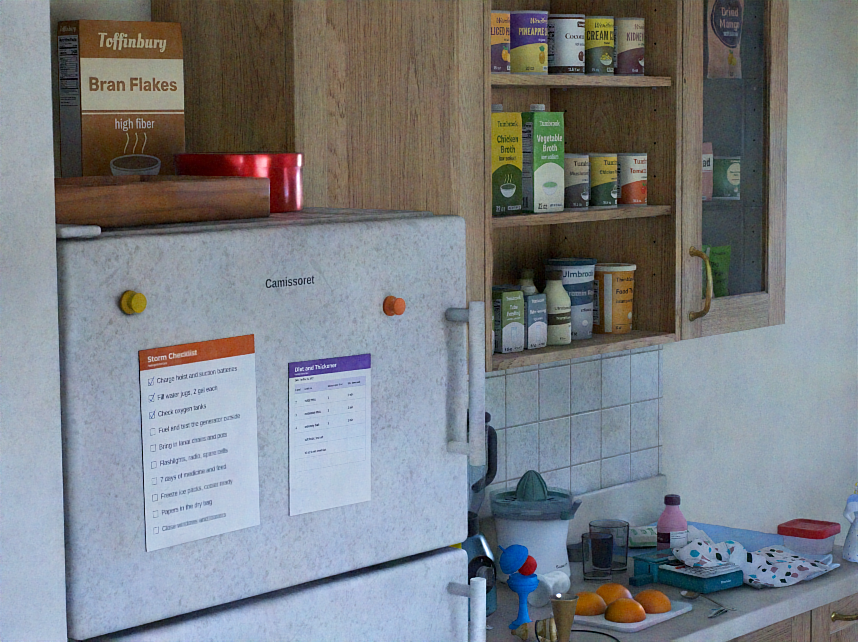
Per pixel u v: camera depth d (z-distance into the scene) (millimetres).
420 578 2814
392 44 3246
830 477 5069
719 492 4680
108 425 2367
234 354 2512
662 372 4456
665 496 4027
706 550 3862
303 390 2609
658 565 3860
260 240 2536
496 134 3533
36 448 2195
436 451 2823
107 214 2508
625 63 3829
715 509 4671
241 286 2516
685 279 3929
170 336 2432
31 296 2176
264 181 2725
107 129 2970
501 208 3557
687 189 3915
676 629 3526
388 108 3248
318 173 3134
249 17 3130
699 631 3517
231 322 2507
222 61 3178
